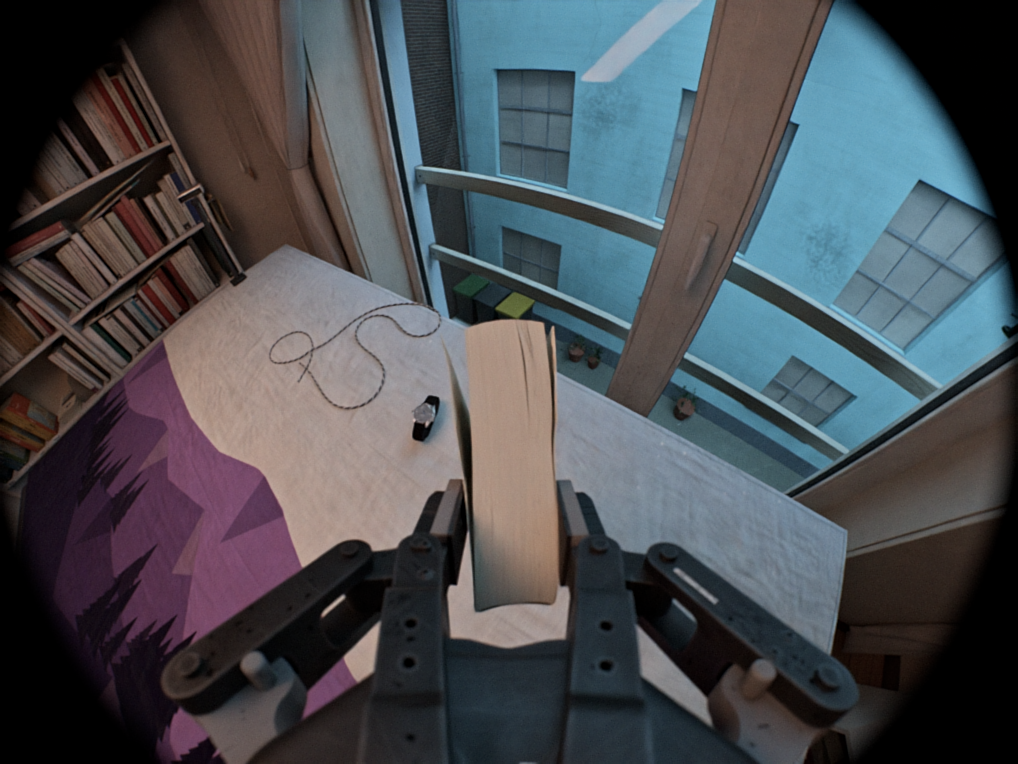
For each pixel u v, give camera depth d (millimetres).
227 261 853
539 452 116
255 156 1053
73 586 304
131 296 755
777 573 373
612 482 497
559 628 368
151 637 291
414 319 739
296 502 477
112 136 474
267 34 447
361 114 836
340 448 542
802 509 430
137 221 667
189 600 345
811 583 349
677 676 307
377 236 1203
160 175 742
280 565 409
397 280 1423
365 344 695
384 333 714
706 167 492
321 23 535
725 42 305
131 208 629
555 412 125
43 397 624
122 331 766
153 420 572
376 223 1164
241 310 816
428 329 716
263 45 484
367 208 1091
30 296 447
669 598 69
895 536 444
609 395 1186
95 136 437
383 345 691
